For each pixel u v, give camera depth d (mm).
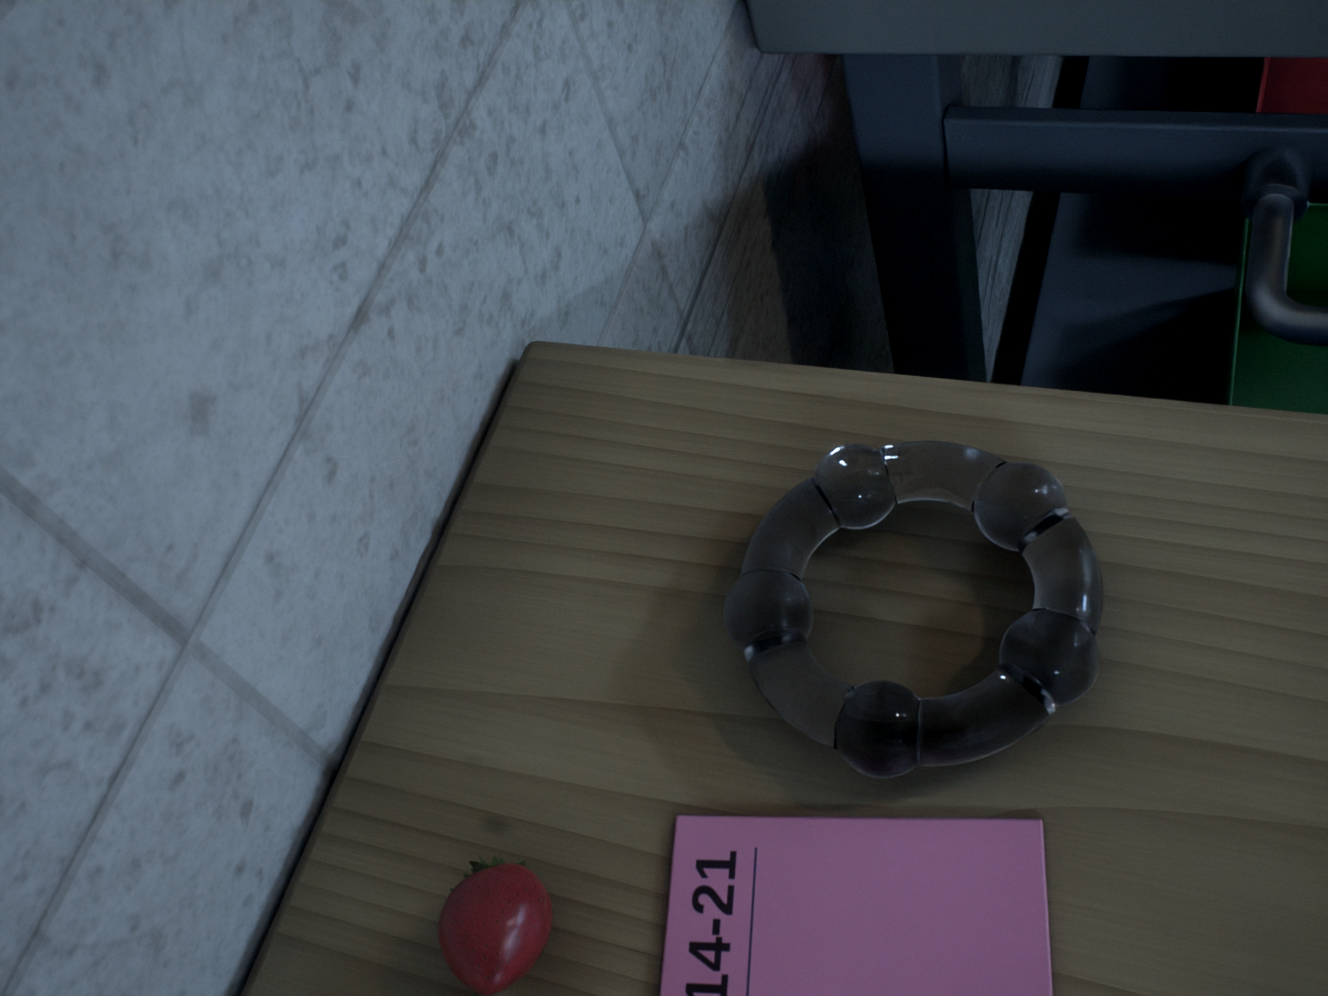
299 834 320
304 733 319
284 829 314
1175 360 1190
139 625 262
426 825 307
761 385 354
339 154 302
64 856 251
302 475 304
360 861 306
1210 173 543
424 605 341
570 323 421
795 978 267
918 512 321
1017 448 325
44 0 224
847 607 312
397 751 320
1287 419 311
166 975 282
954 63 573
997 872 269
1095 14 476
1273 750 271
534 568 339
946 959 262
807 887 276
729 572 325
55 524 241
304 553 308
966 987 258
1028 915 263
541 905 273
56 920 252
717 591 323
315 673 317
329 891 304
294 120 287
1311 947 250
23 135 223
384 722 325
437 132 338
